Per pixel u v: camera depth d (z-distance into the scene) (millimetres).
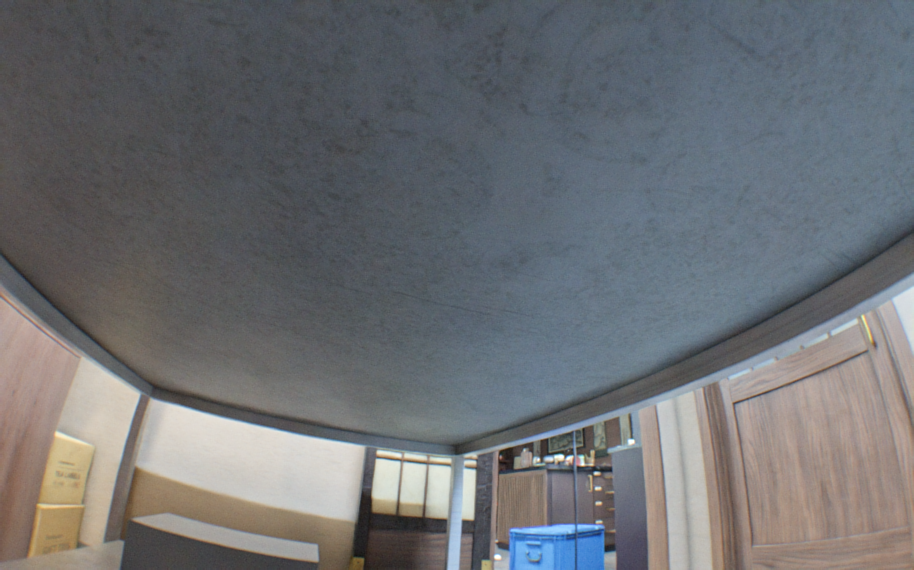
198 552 468
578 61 149
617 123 174
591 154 192
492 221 243
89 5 112
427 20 138
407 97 170
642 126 173
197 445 1045
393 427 902
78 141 182
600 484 3256
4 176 202
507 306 337
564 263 277
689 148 181
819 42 117
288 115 178
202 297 363
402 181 217
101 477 852
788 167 180
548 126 179
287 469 1128
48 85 143
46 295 415
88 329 524
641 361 442
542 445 8165
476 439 983
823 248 236
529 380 514
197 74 154
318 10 133
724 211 217
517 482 3510
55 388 661
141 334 498
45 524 567
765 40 124
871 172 168
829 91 135
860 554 800
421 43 147
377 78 161
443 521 1160
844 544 877
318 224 253
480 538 1168
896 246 217
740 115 159
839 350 1178
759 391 1497
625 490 2091
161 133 184
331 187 223
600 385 527
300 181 219
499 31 140
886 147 151
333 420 900
